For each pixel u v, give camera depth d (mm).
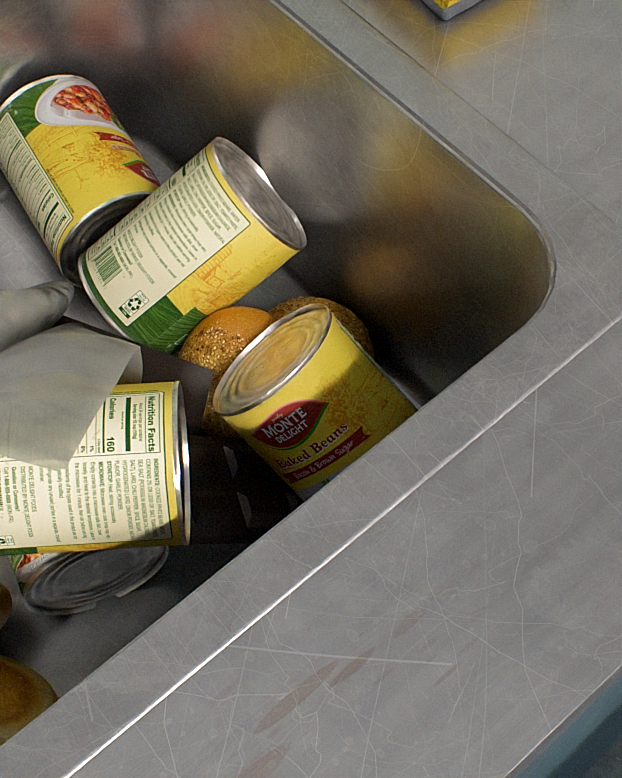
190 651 482
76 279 774
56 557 634
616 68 622
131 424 584
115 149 757
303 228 757
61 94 772
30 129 763
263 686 477
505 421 530
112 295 713
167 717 471
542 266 583
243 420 644
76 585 672
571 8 641
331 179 700
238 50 698
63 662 682
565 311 554
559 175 591
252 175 739
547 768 878
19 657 684
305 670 480
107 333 717
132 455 579
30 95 771
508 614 490
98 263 720
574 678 478
